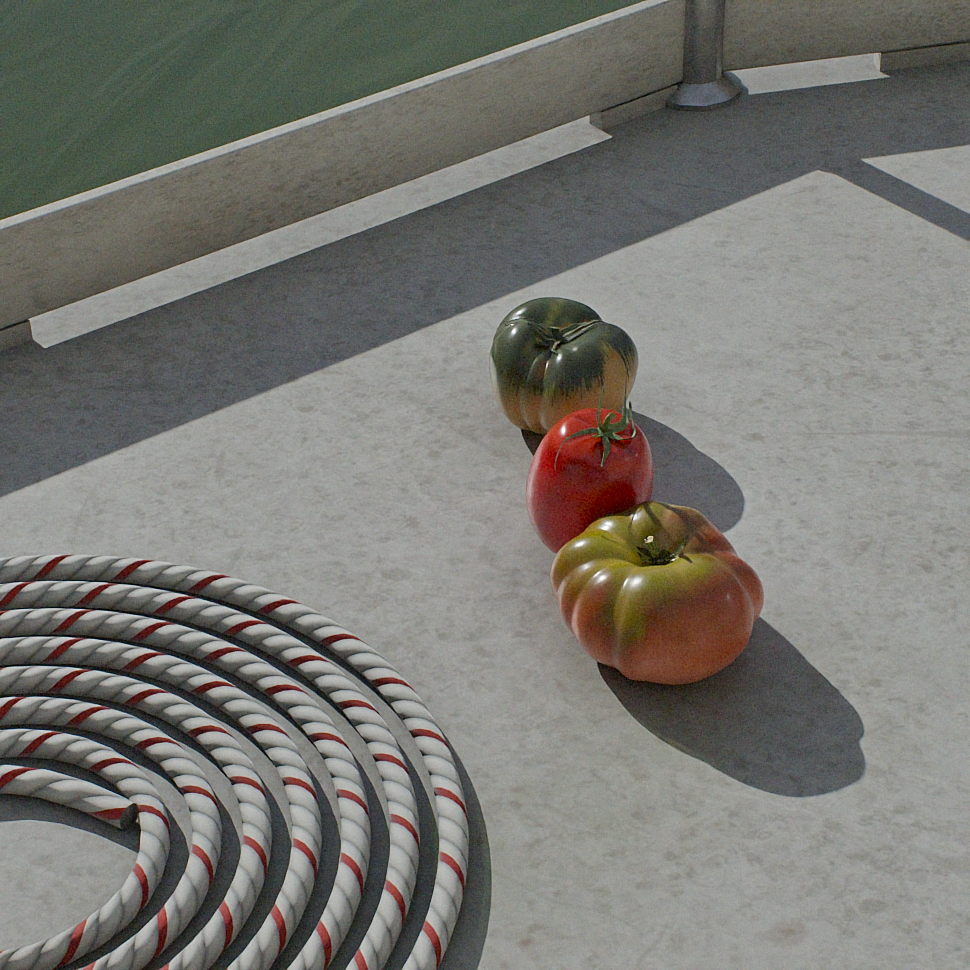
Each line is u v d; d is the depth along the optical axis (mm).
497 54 1410
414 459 1201
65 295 1296
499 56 1408
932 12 1520
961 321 1295
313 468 1197
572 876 966
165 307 1322
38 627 1088
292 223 1368
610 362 1177
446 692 1057
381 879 966
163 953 937
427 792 1006
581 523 1091
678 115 1494
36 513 1170
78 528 1160
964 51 1541
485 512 1164
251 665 1057
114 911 940
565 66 1437
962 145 1455
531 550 1139
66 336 1300
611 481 1079
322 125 1347
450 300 1323
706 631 1027
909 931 939
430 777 1005
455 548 1141
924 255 1352
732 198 1409
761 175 1430
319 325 1305
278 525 1159
